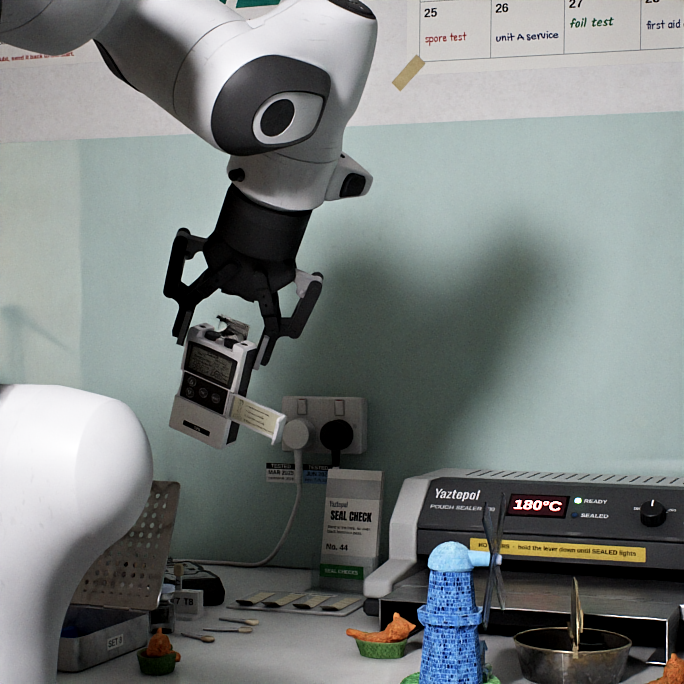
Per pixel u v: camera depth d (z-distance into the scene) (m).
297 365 2.044
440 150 1.968
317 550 2.036
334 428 1.965
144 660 1.417
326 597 1.799
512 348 1.936
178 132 2.111
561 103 1.916
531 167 1.924
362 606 1.765
